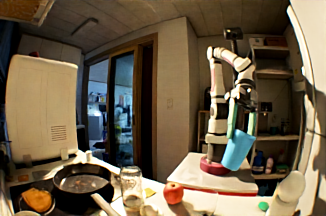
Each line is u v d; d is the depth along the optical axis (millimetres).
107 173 466
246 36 1526
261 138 1159
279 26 1063
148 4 1146
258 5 869
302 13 166
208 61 1825
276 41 1071
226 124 558
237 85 359
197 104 1733
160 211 282
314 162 177
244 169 527
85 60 2332
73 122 686
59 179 348
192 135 1519
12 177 215
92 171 487
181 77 1400
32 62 420
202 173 549
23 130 388
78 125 1822
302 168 238
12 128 328
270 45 1126
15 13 172
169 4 1146
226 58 468
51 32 1260
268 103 1132
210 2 1044
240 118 563
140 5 1151
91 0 929
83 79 2398
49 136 532
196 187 451
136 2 1094
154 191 410
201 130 1628
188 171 579
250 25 1287
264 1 770
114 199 341
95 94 5071
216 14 1236
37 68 454
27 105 416
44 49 1342
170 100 1445
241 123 563
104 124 4997
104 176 471
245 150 272
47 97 527
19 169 326
